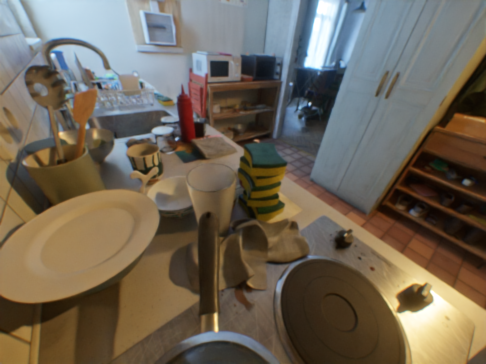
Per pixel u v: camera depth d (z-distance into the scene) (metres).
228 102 2.796
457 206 1.468
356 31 6.213
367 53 1.366
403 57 1.222
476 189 1.333
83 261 0.256
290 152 2.743
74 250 0.267
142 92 1.355
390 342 0.265
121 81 1.150
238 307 0.297
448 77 1.099
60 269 0.245
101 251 0.269
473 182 1.345
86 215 0.319
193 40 2.120
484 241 1.462
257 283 0.326
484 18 0.944
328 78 3.238
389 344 0.263
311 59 6.266
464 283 1.310
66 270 0.245
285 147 2.866
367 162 1.607
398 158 1.419
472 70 1.197
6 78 0.518
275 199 0.408
